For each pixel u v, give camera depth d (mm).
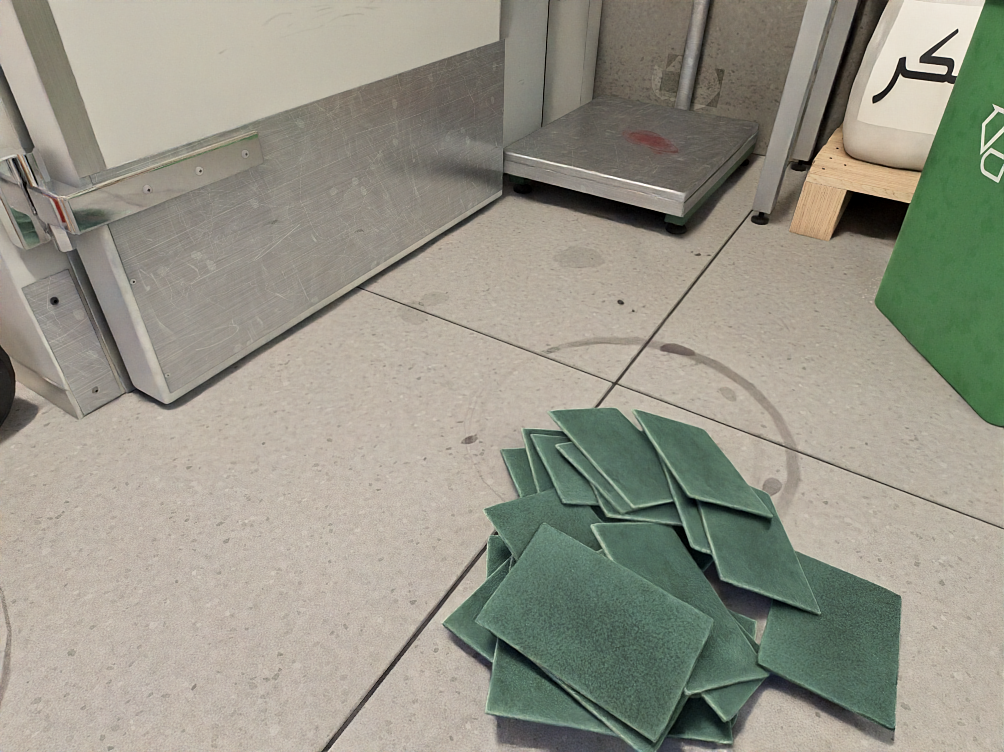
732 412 925
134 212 744
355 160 1032
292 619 663
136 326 814
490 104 1298
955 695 615
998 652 650
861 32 1495
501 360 1010
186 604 673
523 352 1028
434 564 717
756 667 605
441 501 787
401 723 585
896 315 1092
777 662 607
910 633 664
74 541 732
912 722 595
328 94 943
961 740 583
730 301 1159
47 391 895
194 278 855
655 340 1060
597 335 1068
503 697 554
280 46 848
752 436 887
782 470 839
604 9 1763
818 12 1158
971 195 915
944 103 1216
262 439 864
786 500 799
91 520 755
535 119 1657
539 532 636
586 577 605
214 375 968
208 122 799
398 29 1017
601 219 1413
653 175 1325
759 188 1366
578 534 676
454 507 781
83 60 659
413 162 1156
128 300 791
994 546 751
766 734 584
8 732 573
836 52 1483
